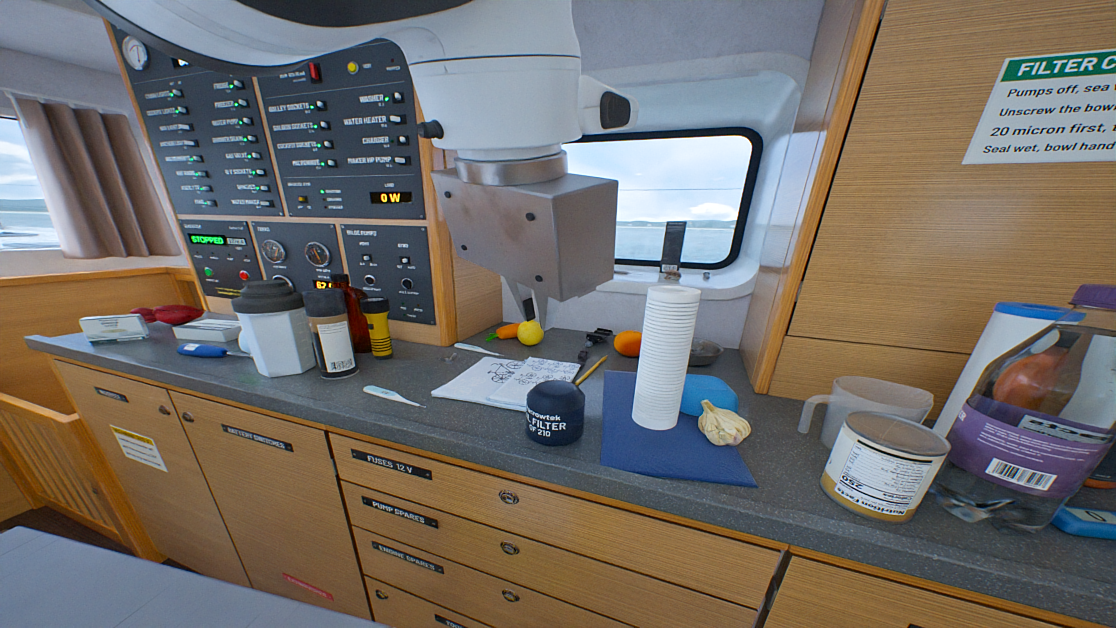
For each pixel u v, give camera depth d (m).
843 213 0.487
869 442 0.334
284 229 0.831
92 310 1.285
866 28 0.418
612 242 0.239
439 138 0.192
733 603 0.400
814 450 0.456
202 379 0.586
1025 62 0.390
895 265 0.488
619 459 0.425
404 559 0.592
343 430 0.525
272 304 0.578
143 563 0.269
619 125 0.230
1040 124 0.402
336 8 0.112
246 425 0.611
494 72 0.161
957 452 0.347
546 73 0.168
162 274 1.441
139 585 0.253
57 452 0.983
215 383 0.574
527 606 0.528
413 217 0.707
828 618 0.365
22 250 1.164
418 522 0.544
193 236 0.945
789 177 0.628
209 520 0.811
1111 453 0.380
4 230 3.622
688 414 0.533
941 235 0.462
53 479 1.077
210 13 0.113
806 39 0.620
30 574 0.259
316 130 0.710
